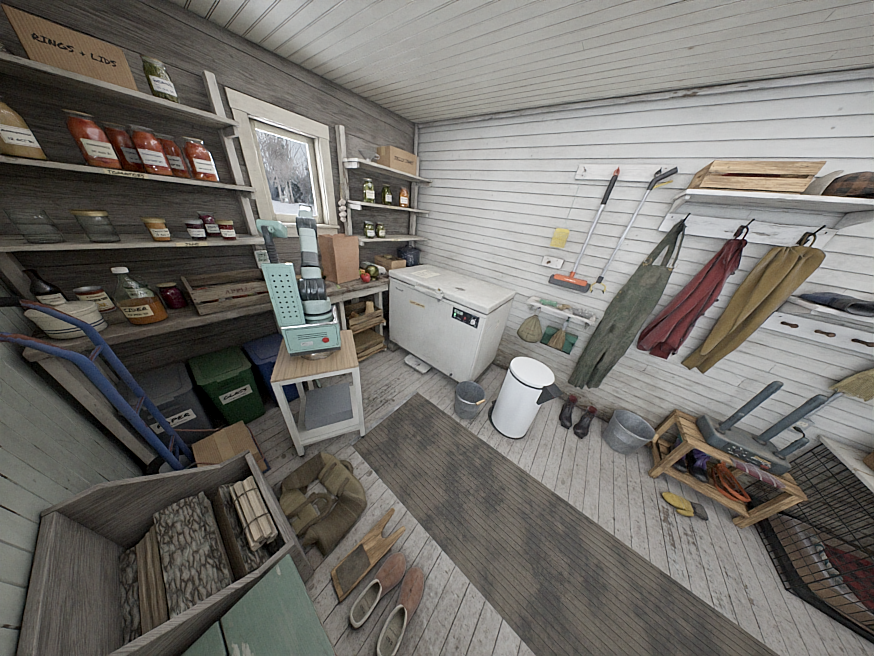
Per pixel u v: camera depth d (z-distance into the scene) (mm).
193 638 544
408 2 802
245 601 580
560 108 1404
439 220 2287
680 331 1286
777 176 918
